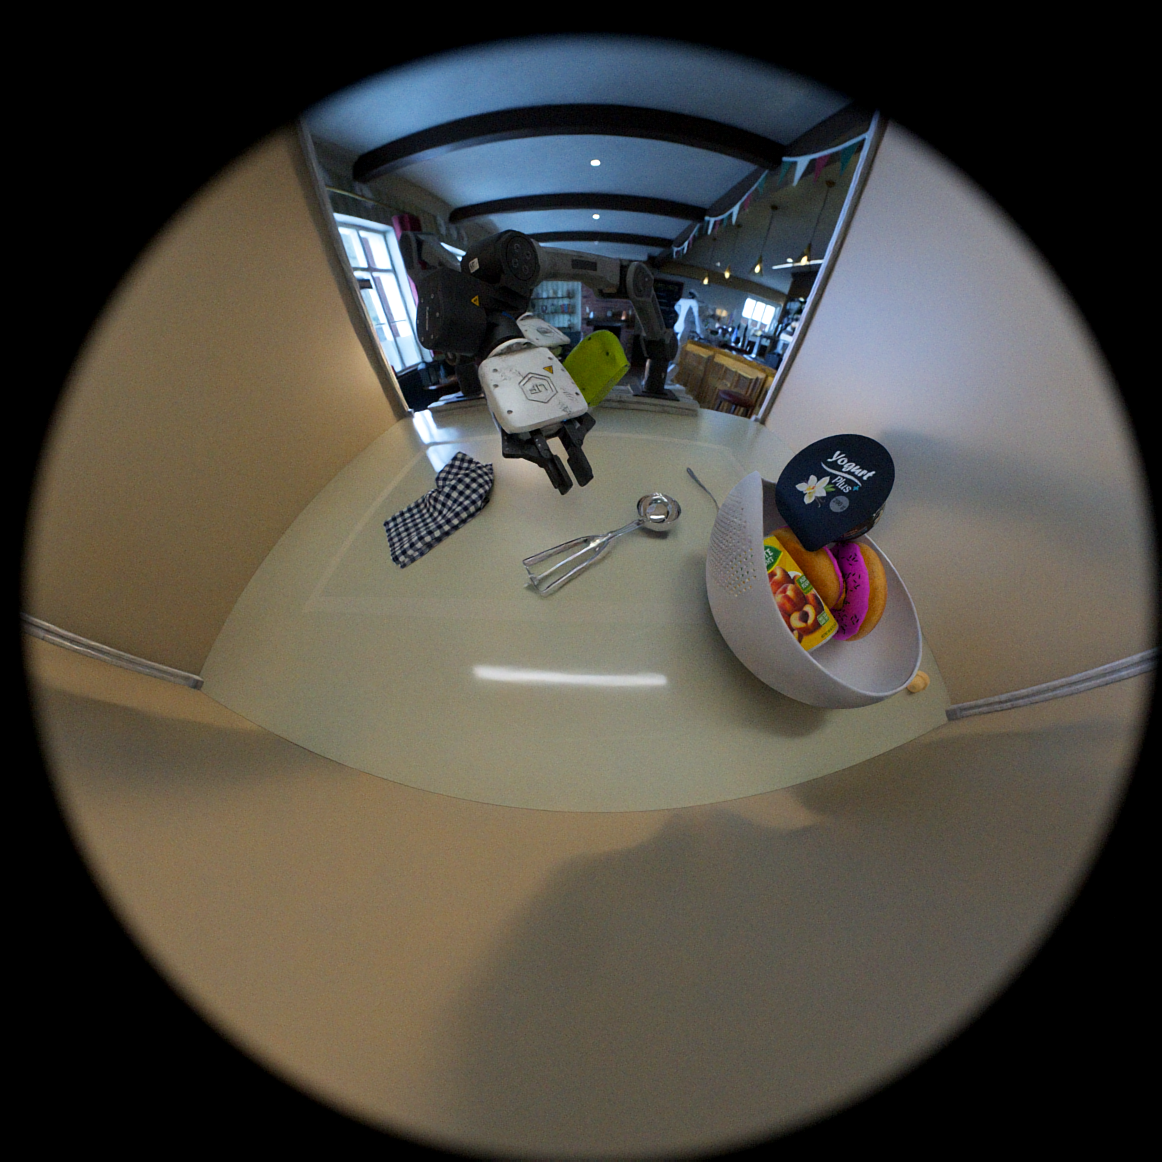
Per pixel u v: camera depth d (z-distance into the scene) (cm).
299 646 20.5
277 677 18.2
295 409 27.4
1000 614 11.7
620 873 7.7
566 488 24.3
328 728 16.5
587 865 8.4
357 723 17.3
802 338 37.2
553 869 7.9
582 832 11.9
